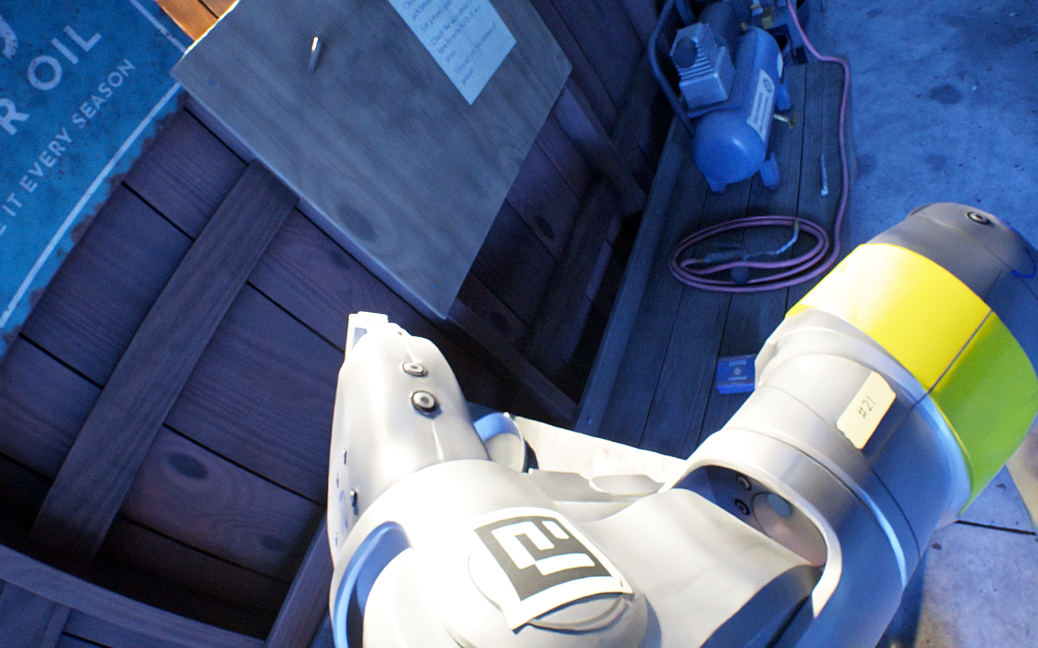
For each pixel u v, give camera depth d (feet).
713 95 3.261
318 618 1.942
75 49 1.323
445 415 0.398
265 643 1.790
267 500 2.129
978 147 3.641
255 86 1.830
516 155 2.983
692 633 0.200
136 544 1.670
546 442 1.818
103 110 1.417
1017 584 2.015
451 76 2.603
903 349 0.285
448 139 2.596
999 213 3.231
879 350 0.293
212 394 1.970
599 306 4.176
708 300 3.526
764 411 0.327
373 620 0.191
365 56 2.215
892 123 4.542
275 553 2.136
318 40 1.794
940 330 0.277
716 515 0.300
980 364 0.256
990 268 0.317
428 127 2.498
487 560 0.212
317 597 1.948
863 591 0.218
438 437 0.371
